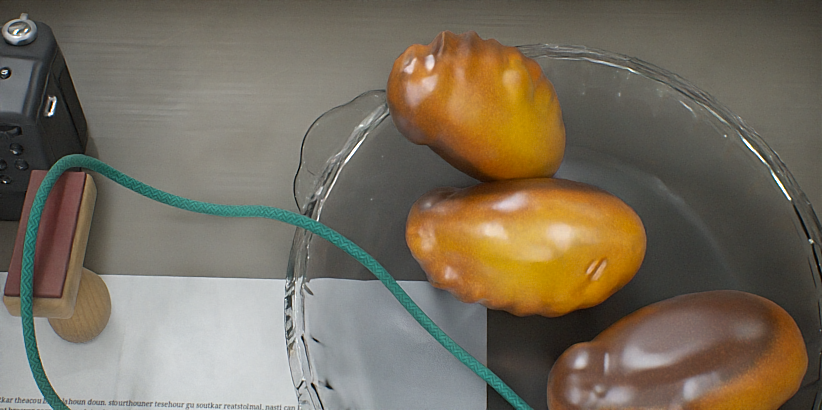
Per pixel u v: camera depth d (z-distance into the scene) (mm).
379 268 596
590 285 582
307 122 687
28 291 542
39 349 621
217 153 678
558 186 585
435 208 598
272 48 713
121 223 657
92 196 581
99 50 716
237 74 704
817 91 687
